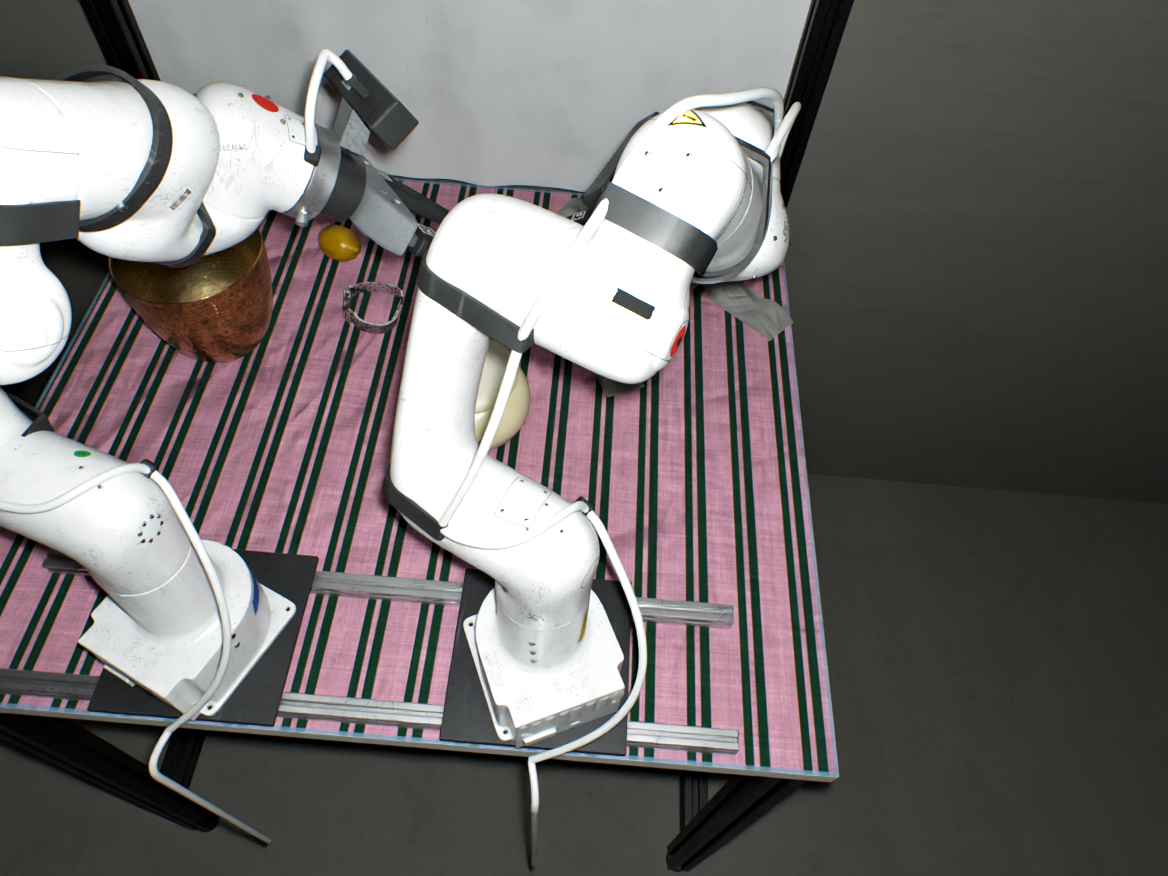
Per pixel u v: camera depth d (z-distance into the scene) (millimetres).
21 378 472
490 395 913
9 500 593
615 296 470
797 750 808
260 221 665
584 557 590
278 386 1031
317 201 654
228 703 785
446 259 508
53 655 831
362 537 918
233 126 592
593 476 975
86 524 586
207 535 912
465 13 1041
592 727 786
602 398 1041
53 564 864
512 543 578
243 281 932
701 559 920
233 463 966
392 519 933
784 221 677
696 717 822
